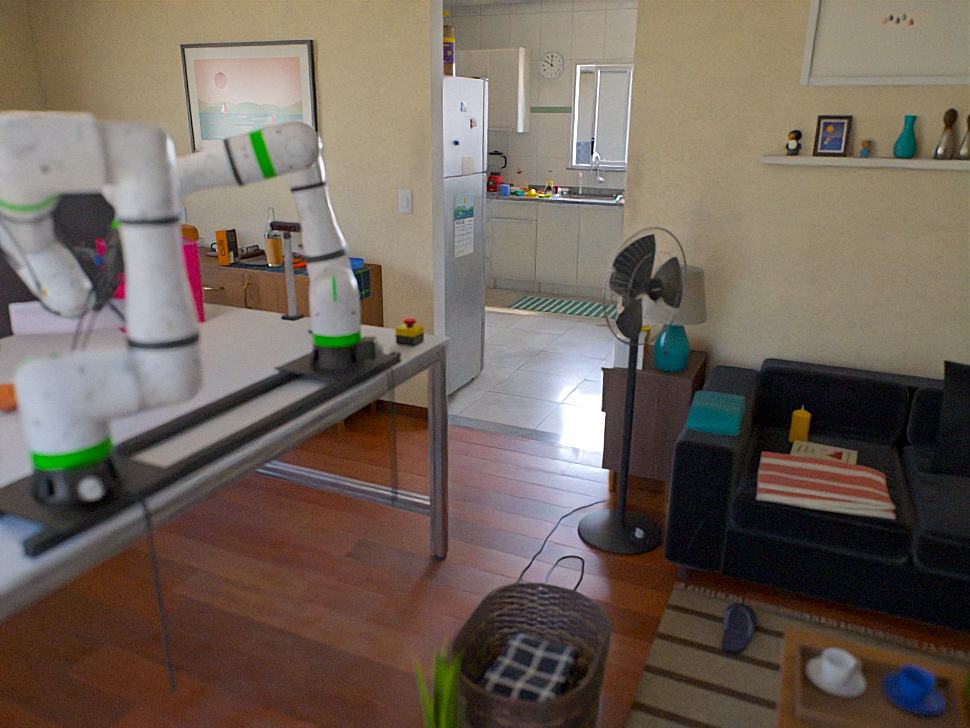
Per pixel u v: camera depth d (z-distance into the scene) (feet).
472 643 6.483
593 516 9.839
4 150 3.748
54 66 14.348
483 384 14.922
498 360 16.426
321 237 6.959
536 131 23.184
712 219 10.220
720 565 8.266
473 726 5.762
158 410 6.039
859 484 7.950
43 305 5.140
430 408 8.330
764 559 8.025
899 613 7.598
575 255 21.855
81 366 4.267
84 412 4.272
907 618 7.587
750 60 9.482
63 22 13.942
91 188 4.102
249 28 12.343
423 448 11.984
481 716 6.107
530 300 21.886
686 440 8.051
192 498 4.987
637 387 9.902
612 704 6.759
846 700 4.926
